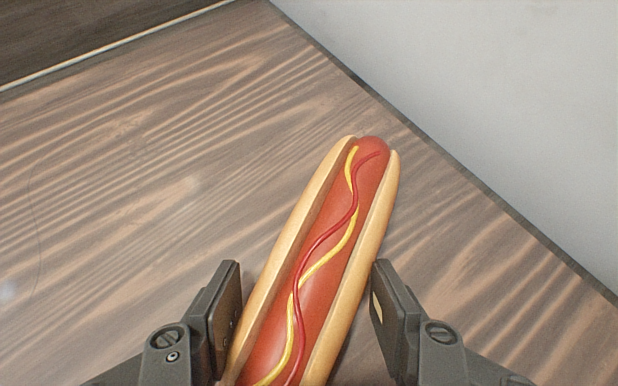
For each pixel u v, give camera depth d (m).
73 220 0.155
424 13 0.146
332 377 0.126
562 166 0.133
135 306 0.137
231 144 0.182
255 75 0.211
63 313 0.134
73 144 0.178
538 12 0.109
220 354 0.097
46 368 0.124
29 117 0.187
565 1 0.101
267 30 0.236
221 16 0.242
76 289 0.139
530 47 0.117
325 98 0.202
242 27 0.236
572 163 0.129
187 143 0.181
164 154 0.177
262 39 0.230
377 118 0.195
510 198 0.167
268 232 0.156
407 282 0.146
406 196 0.168
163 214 0.159
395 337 0.093
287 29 0.237
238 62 0.217
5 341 0.128
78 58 0.214
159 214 0.159
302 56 0.222
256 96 0.201
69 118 0.188
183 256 0.148
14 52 0.190
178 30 0.236
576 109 0.116
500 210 0.166
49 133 0.182
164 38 0.231
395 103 0.201
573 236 0.149
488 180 0.173
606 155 0.117
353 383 0.125
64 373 0.124
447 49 0.147
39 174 0.168
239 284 0.125
